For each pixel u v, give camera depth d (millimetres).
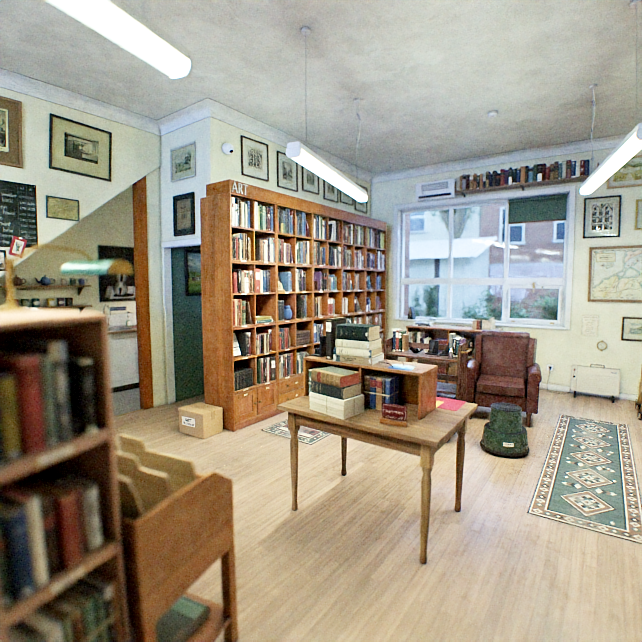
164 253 5014
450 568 2150
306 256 5107
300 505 2803
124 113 4431
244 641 1689
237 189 4088
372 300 6700
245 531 2495
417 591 1985
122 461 1379
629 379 5248
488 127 4921
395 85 3892
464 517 2638
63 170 3997
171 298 5131
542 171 5521
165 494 1338
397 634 1727
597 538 2365
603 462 3398
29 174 3766
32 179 3791
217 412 4155
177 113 4495
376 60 3442
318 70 3617
